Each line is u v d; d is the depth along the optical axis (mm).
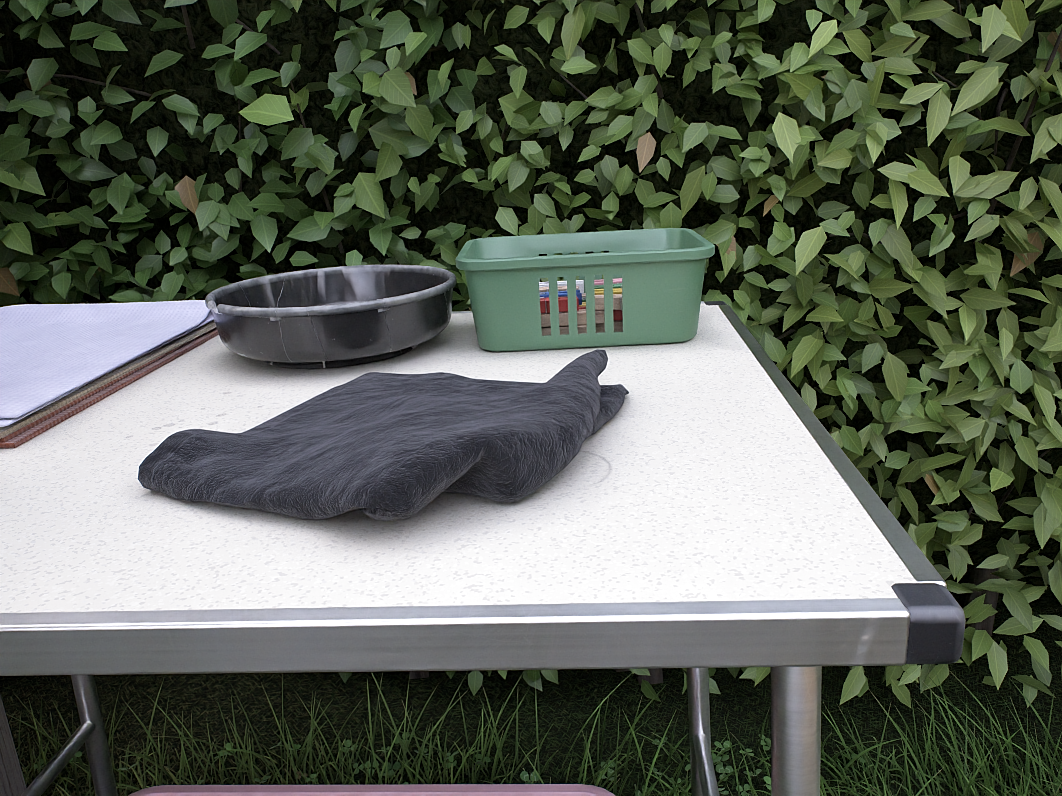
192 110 1113
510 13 981
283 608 326
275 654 320
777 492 403
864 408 1171
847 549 347
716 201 972
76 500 439
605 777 1176
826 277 1101
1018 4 866
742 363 617
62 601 341
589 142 1026
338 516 403
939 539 1182
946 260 1112
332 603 328
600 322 693
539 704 1367
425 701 1390
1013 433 1022
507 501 402
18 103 1160
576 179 1034
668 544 360
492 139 1090
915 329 1148
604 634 310
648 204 1012
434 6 1041
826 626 304
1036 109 937
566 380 470
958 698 1328
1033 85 897
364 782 1223
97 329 762
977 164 1059
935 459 1068
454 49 1117
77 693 959
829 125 1037
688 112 1088
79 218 1190
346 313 621
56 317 805
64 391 576
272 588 342
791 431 480
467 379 598
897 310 1090
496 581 338
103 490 450
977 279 990
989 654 1175
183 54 1202
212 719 1375
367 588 338
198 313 793
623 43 1031
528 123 1030
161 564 366
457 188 1186
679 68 1085
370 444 405
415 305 651
